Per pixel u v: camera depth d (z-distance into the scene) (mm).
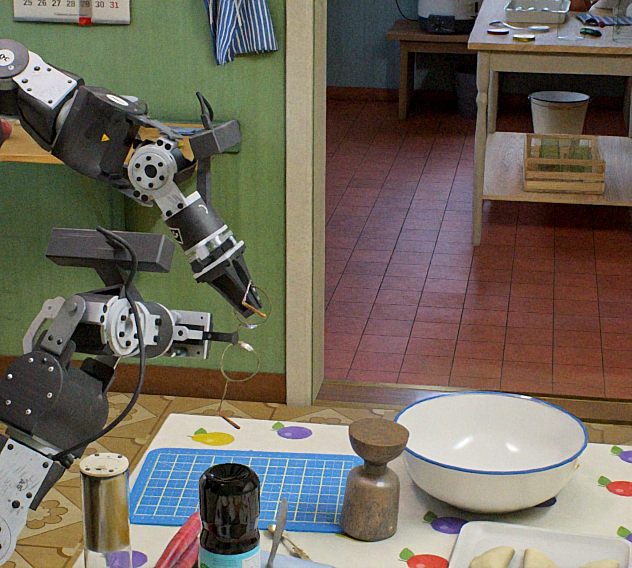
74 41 3863
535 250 5487
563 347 4524
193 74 3840
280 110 3833
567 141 6128
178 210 1611
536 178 5673
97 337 1323
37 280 4095
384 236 5647
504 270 5253
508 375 4302
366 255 5413
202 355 1444
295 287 3962
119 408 4052
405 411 1938
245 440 2054
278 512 1724
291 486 1911
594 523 1826
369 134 7340
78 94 1638
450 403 1988
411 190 6307
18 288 4112
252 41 3747
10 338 4165
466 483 1779
